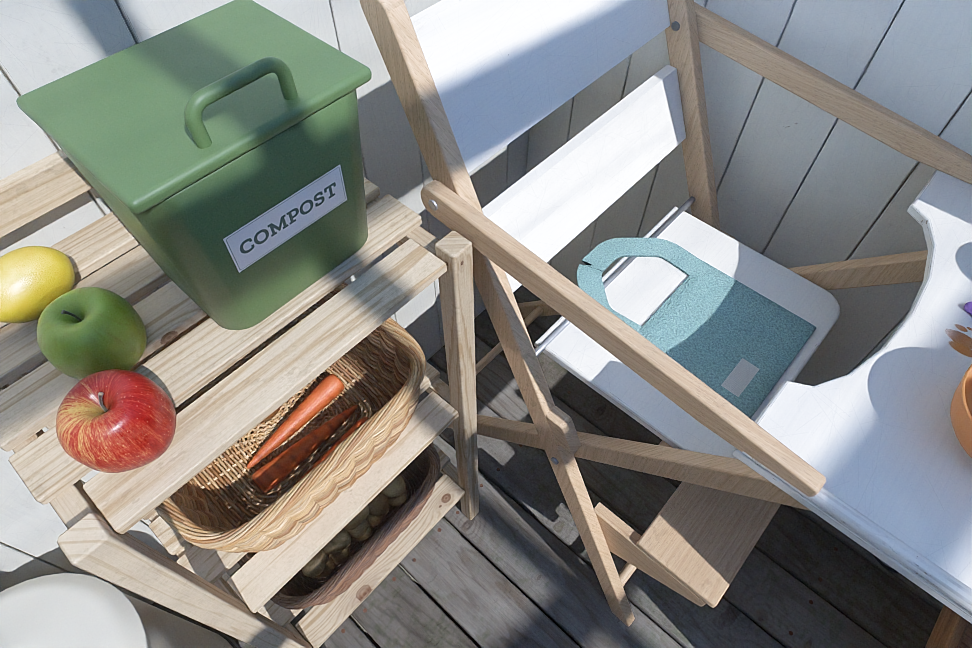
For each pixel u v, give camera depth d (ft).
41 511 2.630
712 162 2.923
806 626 3.627
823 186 2.779
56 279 1.713
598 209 2.550
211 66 1.463
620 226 3.871
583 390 4.547
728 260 2.824
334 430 2.616
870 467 1.622
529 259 1.808
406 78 1.741
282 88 1.364
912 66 2.254
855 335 3.162
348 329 1.752
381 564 3.330
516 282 2.327
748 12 2.533
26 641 2.294
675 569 2.823
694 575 2.808
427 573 3.803
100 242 1.948
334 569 3.291
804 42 2.457
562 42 2.174
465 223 1.887
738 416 1.606
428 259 1.904
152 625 2.540
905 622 3.637
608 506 4.045
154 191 1.222
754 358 2.506
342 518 2.457
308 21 2.272
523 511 4.024
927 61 2.213
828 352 3.353
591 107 3.428
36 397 1.627
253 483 2.518
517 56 2.052
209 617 1.969
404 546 3.385
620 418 4.413
